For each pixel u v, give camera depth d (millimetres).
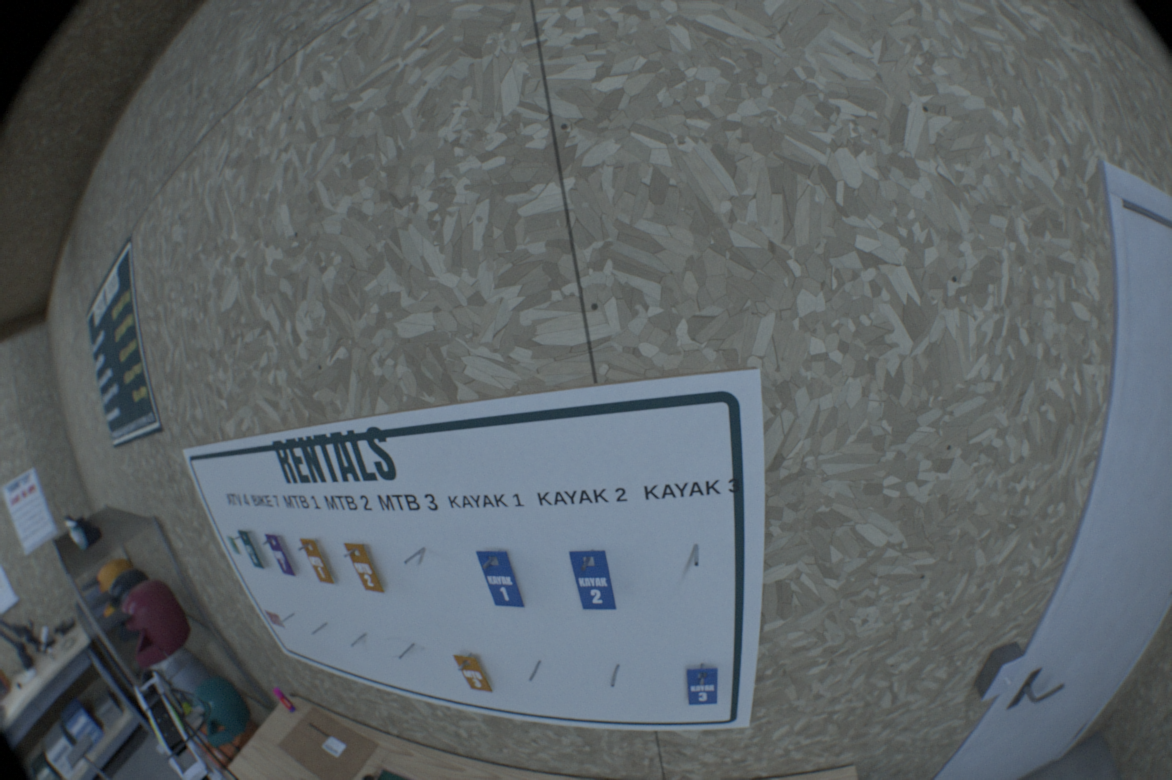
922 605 476
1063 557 403
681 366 432
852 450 427
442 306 454
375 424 502
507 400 458
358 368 501
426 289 450
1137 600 375
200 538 789
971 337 356
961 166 294
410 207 420
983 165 284
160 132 416
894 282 360
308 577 657
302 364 517
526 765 790
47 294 847
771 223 368
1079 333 306
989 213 303
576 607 541
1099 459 336
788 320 397
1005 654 455
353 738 839
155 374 627
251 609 832
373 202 423
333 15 326
